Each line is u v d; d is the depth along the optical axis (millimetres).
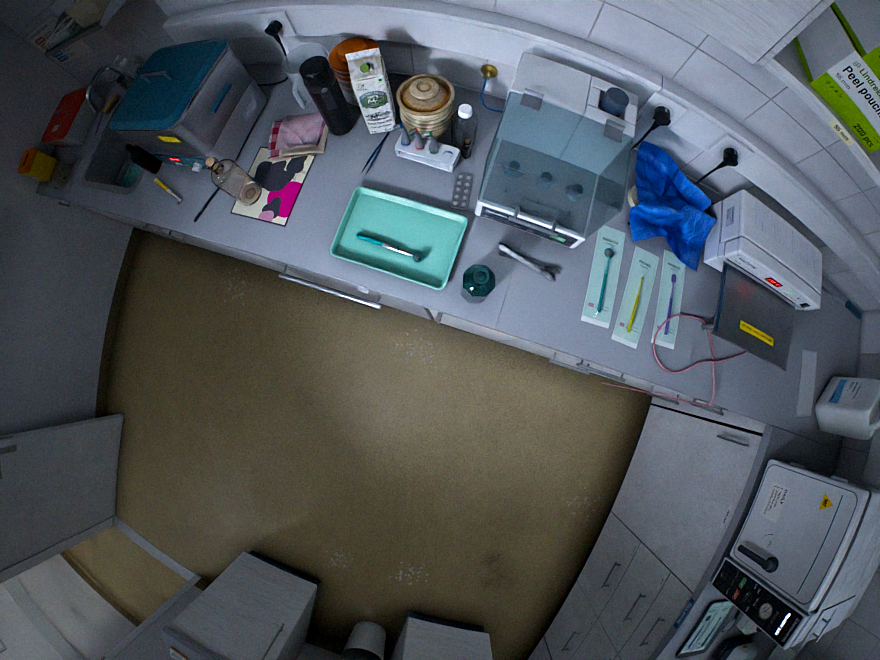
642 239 756
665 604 888
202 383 1672
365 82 579
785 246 613
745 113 472
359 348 1679
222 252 1448
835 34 103
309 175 781
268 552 1646
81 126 737
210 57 509
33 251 887
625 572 1211
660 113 546
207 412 1668
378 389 1674
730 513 822
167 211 779
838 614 331
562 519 1656
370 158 775
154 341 1678
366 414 1670
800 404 764
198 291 1686
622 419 1671
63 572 1382
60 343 1207
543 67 522
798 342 772
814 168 462
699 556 864
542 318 772
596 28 467
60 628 863
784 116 406
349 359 1677
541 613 1638
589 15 442
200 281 1687
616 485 1661
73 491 1207
